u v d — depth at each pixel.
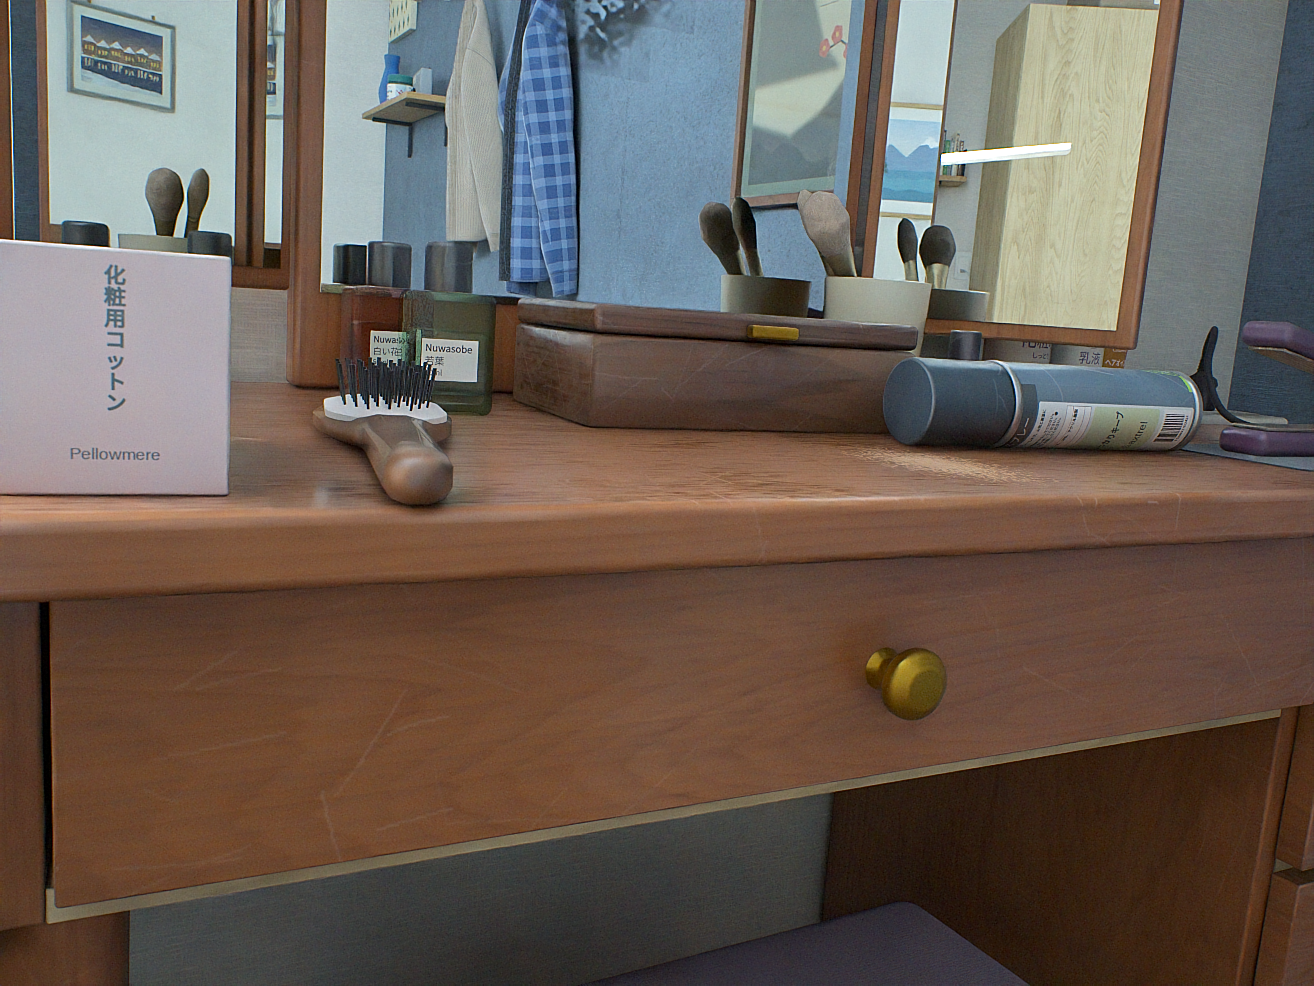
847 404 0.668
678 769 0.437
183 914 0.786
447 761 0.392
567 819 0.418
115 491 0.334
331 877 0.832
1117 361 0.995
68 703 0.332
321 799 0.373
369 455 0.404
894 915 0.712
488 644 0.391
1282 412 1.152
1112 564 0.532
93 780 0.339
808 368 0.653
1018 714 0.520
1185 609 0.563
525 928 0.916
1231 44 1.114
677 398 0.621
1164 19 0.746
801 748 0.464
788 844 1.030
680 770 0.438
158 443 0.336
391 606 0.373
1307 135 1.125
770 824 1.016
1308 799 0.649
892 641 0.477
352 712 0.373
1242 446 0.696
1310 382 1.125
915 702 0.452
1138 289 0.771
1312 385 1.124
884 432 0.683
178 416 0.337
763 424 0.647
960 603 0.491
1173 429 0.671
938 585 0.483
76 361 0.325
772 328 0.628
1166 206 1.112
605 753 0.421
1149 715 0.564
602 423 0.605
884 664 0.469
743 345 0.633
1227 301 1.177
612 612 0.412
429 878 0.869
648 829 0.955
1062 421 0.635
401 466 0.345
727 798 0.451
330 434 0.466
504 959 0.912
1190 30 1.085
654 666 0.424
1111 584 0.534
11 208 0.501
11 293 0.316
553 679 0.405
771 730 0.455
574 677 0.409
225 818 0.359
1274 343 0.685
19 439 0.323
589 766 0.418
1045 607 0.516
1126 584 0.539
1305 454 0.706
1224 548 0.568
